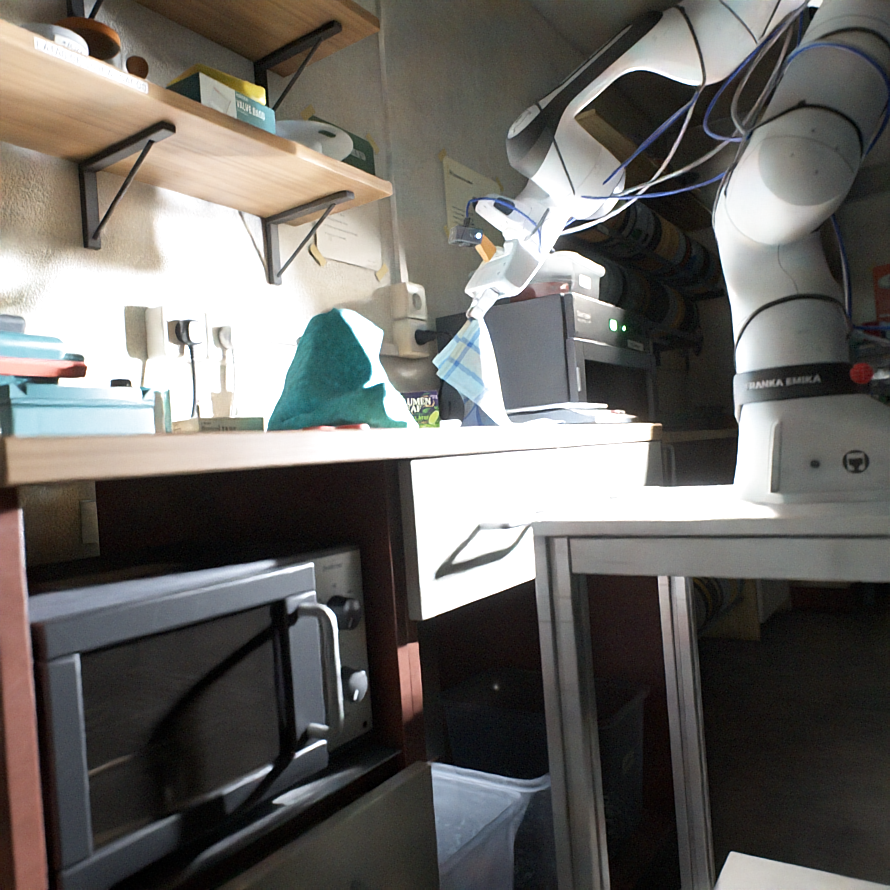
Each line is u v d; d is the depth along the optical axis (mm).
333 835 641
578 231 2260
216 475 911
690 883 1083
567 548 746
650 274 3053
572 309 1652
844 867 1389
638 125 3304
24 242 1051
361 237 1659
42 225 1074
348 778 704
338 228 1598
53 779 481
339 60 1644
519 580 938
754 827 1553
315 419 902
